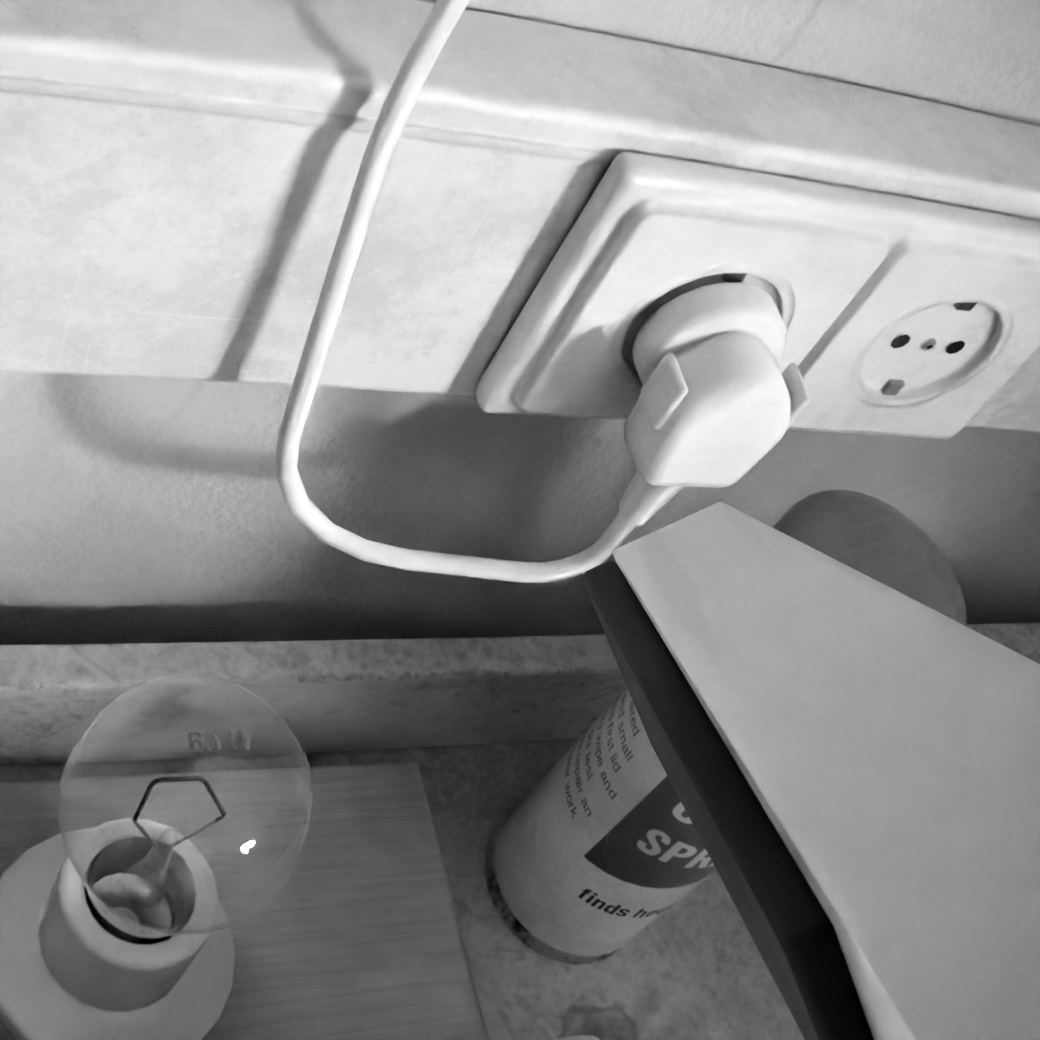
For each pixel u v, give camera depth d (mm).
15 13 266
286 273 332
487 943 505
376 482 465
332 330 329
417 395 435
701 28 347
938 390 417
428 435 452
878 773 60
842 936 56
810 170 348
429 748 538
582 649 524
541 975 506
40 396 393
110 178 296
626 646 77
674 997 521
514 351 363
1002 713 60
